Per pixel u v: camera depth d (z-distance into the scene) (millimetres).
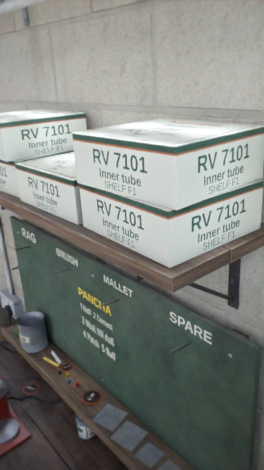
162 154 527
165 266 575
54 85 1125
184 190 538
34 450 1371
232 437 892
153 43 808
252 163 635
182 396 997
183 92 780
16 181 921
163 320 970
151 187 560
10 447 1373
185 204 546
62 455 1348
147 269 580
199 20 707
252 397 810
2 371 1746
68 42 1020
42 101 1200
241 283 801
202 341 881
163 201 550
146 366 1087
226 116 724
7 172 940
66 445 1383
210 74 721
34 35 1134
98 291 1177
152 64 824
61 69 1077
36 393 1616
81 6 943
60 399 1571
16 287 1834
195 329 887
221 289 847
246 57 659
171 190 533
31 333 1484
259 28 629
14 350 1865
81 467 1304
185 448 1051
